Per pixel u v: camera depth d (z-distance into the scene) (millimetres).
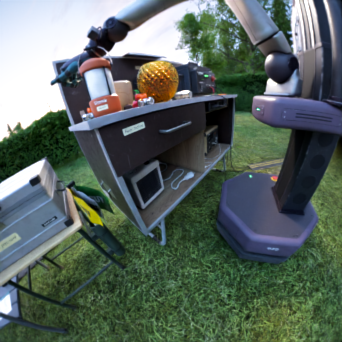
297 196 394
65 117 1938
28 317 236
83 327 302
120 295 459
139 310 399
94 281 518
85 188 313
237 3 177
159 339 289
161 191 651
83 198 305
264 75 3250
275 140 1692
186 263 577
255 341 208
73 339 234
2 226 182
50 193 299
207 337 270
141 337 296
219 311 358
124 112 267
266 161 1246
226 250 572
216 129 1005
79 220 364
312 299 229
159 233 762
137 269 577
